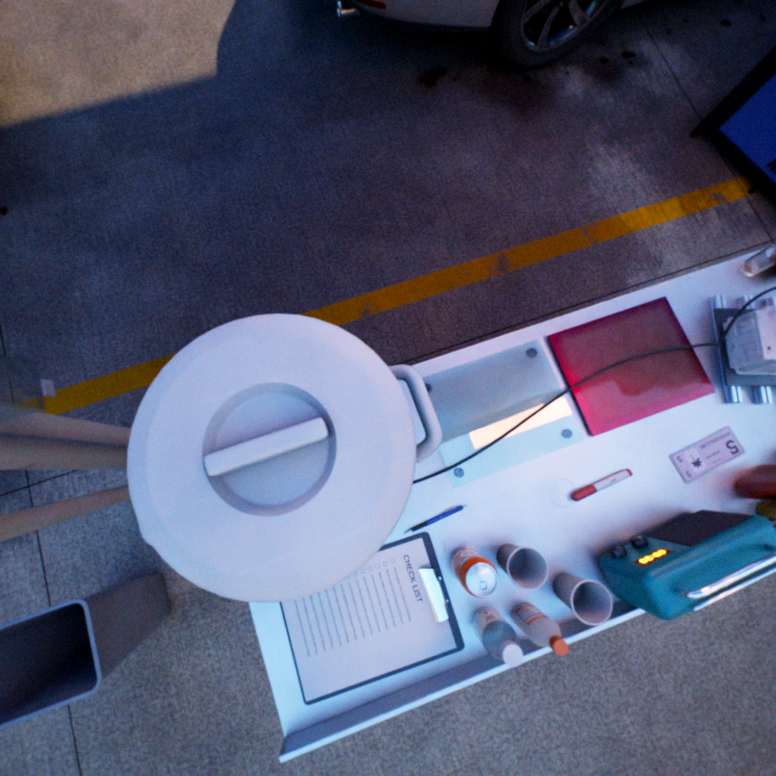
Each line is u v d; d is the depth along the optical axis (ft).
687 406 2.813
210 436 1.361
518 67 6.874
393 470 1.346
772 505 2.607
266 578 1.266
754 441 2.775
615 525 2.639
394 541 2.580
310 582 1.283
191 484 1.311
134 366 5.770
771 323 2.595
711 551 2.139
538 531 2.620
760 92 5.765
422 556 2.557
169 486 1.310
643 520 2.650
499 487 2.670
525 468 2.699
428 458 2.696
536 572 2.385
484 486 2.669
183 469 1.320
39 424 2.935
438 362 2.832
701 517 2.464
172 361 1.428
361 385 1.395
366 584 2.515
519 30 6.208
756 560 2.044
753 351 2.616
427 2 5.566
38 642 4.251
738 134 6.255
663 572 2.114
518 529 2.619
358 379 1.399
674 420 2.791
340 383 1.393
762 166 6.248
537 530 2.621
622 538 2.624
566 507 2.655
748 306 2.906
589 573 2.575
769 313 2.609
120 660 3.906
